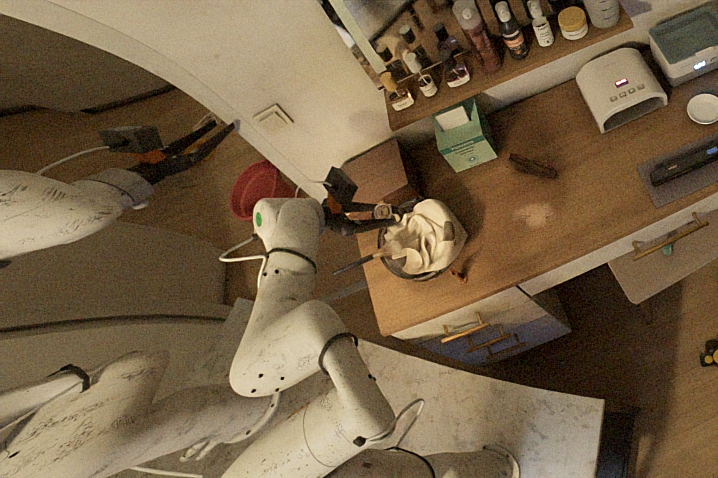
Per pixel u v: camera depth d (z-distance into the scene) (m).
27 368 1.113
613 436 1.388
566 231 1.175
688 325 1.739
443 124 1.189
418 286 1.094
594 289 1.827
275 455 0.426
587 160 1.280
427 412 0.939
